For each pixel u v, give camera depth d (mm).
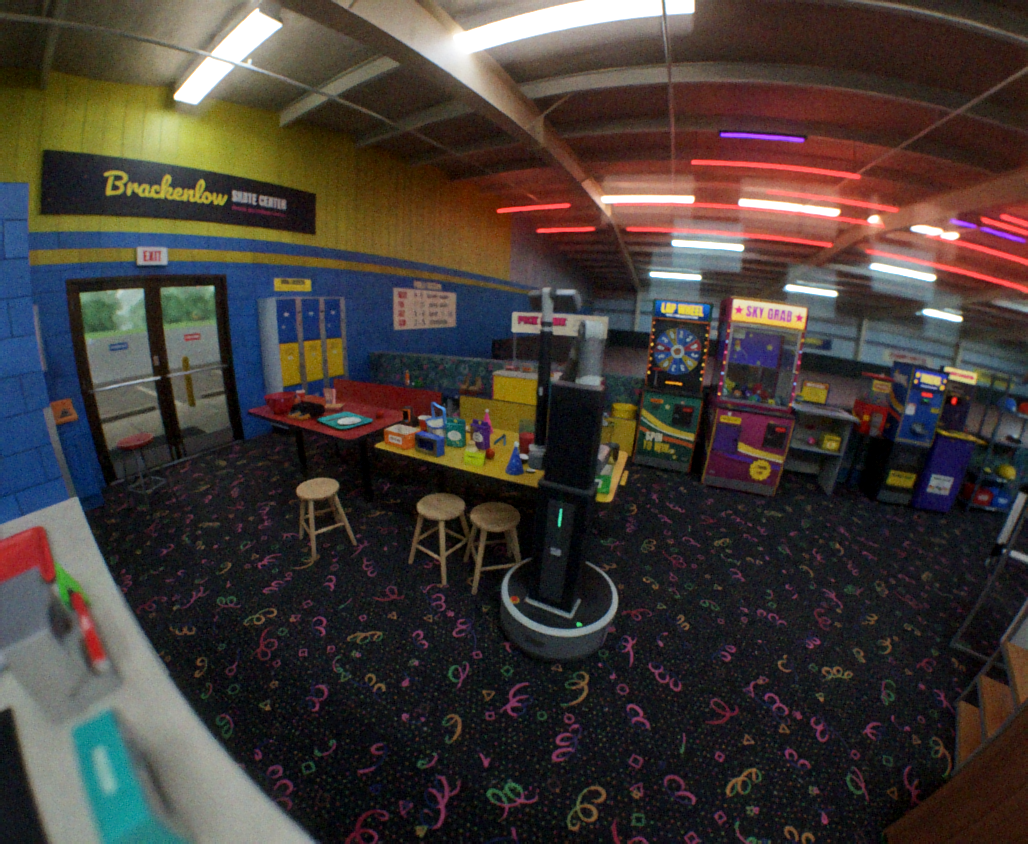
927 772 598
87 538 709
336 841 738
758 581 1984
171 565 1914
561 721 1246
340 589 1967
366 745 1104
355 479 3390
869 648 1290
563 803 915
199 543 2189
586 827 824
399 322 6704
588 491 1359
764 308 2796
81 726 231
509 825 846
